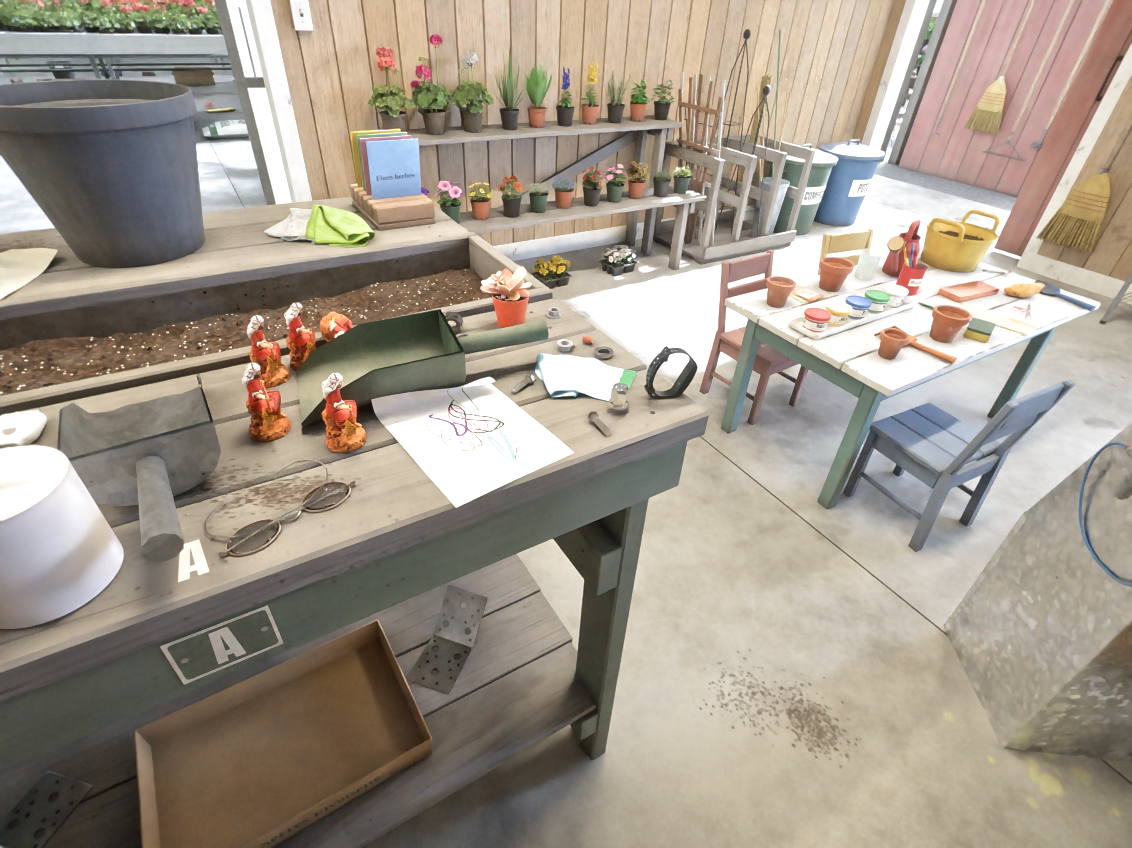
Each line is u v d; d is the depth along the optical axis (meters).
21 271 0.950
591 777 1.215
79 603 0.462
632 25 3.131
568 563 1.668
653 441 0.693
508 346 0.762
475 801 1.170
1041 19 4.804
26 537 0.415
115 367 0.857
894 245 1.943
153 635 0.475
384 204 1.193
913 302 1.919
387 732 1.055
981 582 1.415
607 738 1.216
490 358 0.805
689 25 3.302
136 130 0.882
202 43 5.270
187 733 1.039
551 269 3.118
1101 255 3.433
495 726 1.076
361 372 0.744
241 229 1.171
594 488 0.702
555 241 3.586
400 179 1.221
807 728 1.317
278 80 2.458
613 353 0.832
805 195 3.940
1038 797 1.222
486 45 2.810
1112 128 3.242
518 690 1.133
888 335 1.650
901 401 2.437
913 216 4.642
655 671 1.413
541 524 0.685
